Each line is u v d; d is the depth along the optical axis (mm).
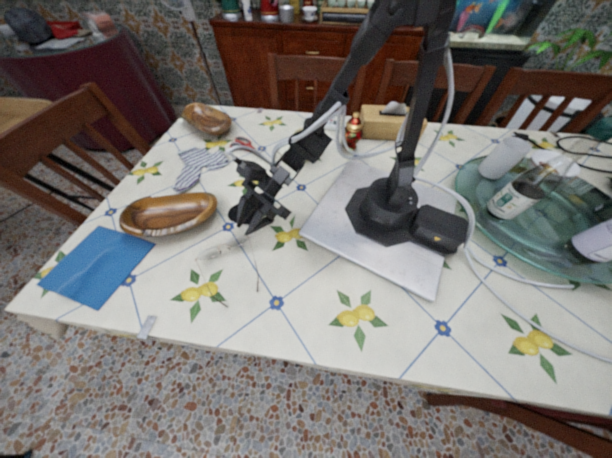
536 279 485
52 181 1706
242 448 845
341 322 431
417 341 412
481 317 438
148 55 2054
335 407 918
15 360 1010
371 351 402
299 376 980
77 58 1404
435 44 259
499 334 420
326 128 832
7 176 503
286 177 455
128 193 633
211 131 746
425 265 489
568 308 449
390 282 480
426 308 448
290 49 1506
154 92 1924
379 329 424
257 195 478
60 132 612
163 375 979
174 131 822
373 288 472
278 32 1439
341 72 305
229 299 456
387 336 417
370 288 472
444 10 232
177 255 516
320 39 1438
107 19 1620
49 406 915
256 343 409
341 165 711
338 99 329
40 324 510
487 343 410
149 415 900
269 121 866
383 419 896
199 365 1002
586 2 1403
